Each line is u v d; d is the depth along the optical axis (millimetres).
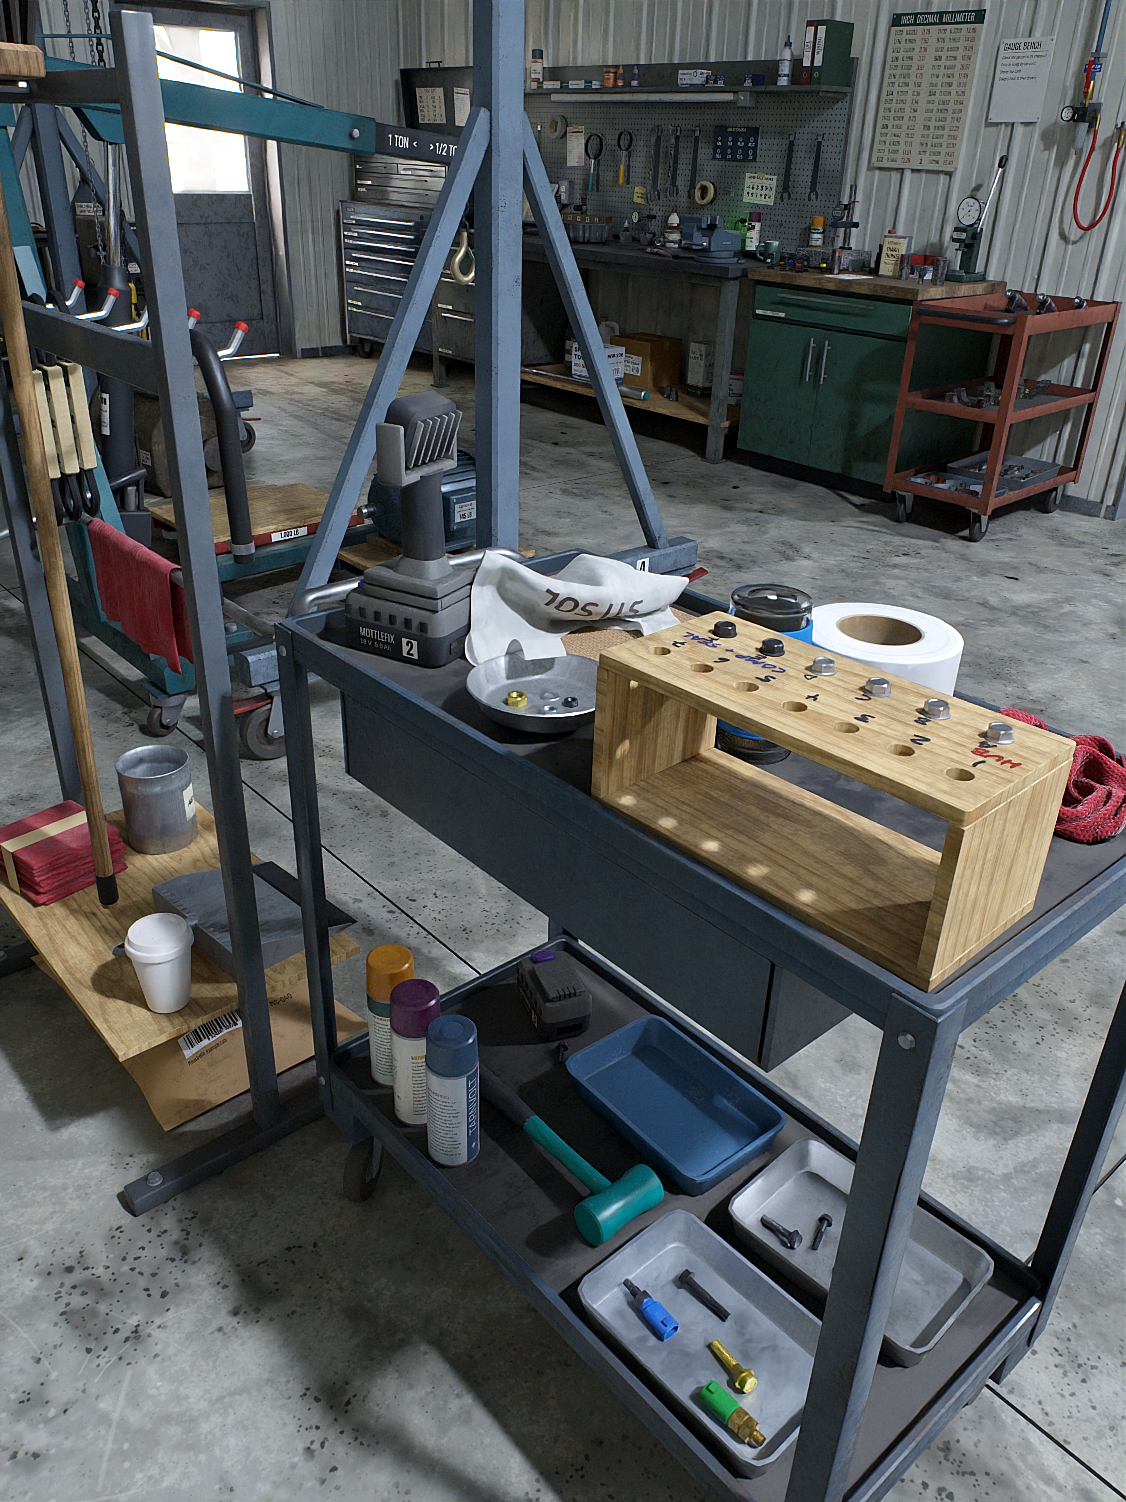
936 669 1035
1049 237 4844
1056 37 4617
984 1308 1306
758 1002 868
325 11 7241
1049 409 4555
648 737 992
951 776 769
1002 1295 1322
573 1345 1262
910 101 5119
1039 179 4825
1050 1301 1310
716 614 1005
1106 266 4715
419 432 1122
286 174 7442
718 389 5516
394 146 3123
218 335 7724
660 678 880
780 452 5385
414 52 7533
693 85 5739
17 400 1443
